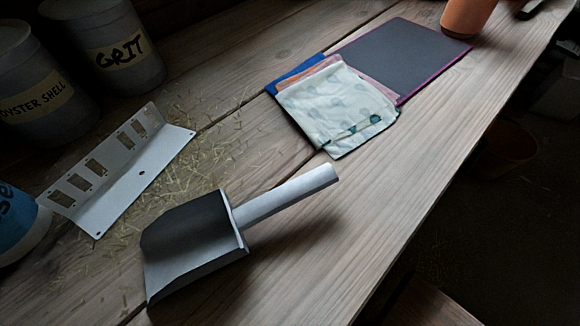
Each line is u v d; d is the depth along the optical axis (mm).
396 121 349
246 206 243
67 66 439
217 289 234
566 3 522
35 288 243
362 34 490
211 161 324
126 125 310
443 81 394
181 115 378
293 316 219
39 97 304
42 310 232
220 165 320
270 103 385
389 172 301
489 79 392
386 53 440
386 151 319
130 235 269
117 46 349
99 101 408
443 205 1202
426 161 307
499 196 1215
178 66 456
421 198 279
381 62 425
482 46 445
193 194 297
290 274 239
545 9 512
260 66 443
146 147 341
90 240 269
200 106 388
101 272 249
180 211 246
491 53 432
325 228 264
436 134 332
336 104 352
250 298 229
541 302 952
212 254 251
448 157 309
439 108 360
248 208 241
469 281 1006
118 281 243
